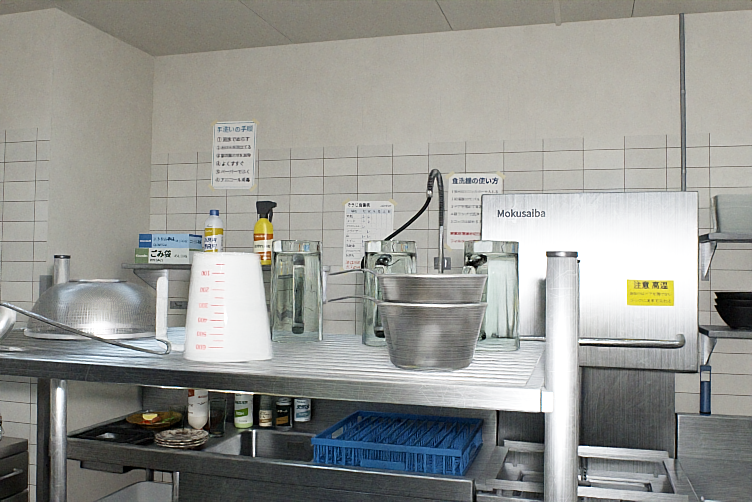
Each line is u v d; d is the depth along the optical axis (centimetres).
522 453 268.8
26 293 262.1
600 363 205.1
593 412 262.1
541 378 71.2
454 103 285.3
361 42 297.2
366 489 222.9
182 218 318.2
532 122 276.4
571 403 64.3
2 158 267.4
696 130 259.5
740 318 233.7
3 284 265.3
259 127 309.0
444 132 286.0
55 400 130.6
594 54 270.6
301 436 284.1
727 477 225.7
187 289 316.3
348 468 225.6
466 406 66.6
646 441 256.6
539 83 276.1
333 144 299.1
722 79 257.5
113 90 296.9
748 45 255.3
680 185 260.4
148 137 321.5
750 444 245.4
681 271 199.7
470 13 266.2
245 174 309.9
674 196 200.9
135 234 312.5
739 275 253.8
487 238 215.5
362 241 293.9
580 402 263.5
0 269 265.9
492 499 213.8
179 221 318.5
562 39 274.1
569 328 64.5
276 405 289.4
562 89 273.5
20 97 266.0
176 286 317.9
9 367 81.5
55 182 264.2
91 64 283.2
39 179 262.1
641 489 247.6
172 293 318.3
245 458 235.7
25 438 260.2
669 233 201.0
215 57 316.3
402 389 68.4
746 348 252.3
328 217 298.7
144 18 274.6
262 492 233.0
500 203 214.7
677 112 261.5
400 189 290.3
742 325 235.2
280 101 306.6
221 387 73.8
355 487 223.9
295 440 284.8
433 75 288.1
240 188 310.3
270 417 291.2
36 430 258.9
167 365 77.1
